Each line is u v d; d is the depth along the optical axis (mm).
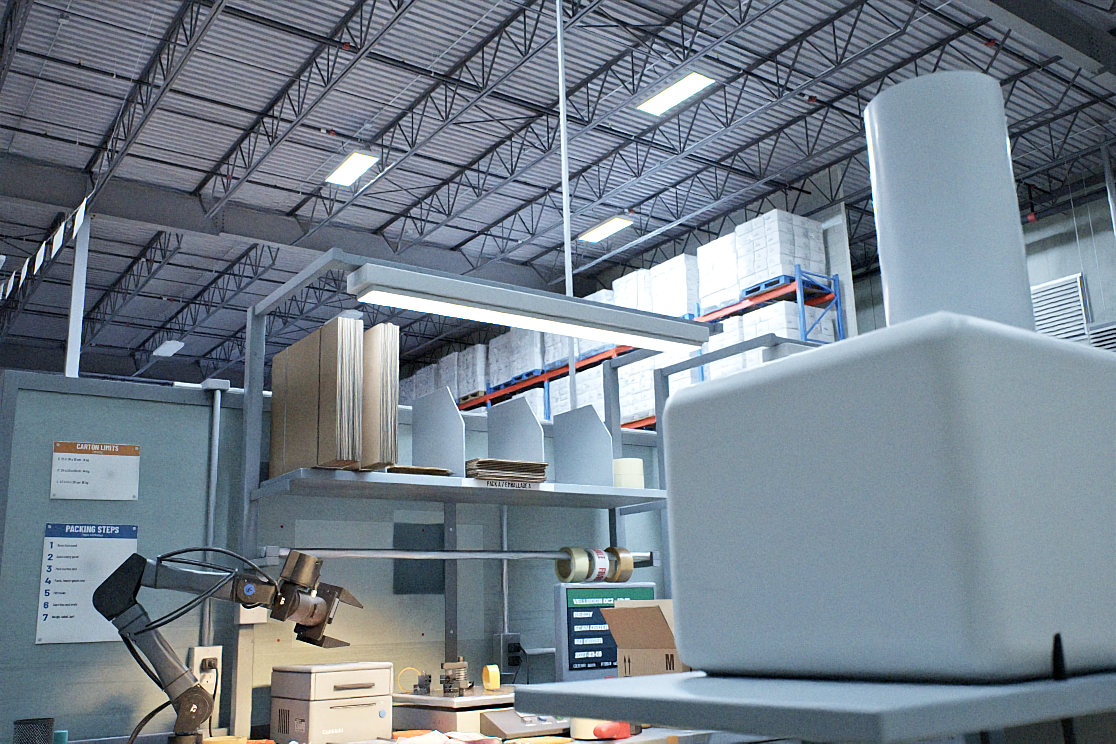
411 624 2949
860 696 444
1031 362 533
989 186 676
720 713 460
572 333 2817
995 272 661
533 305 2660
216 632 2625
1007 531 487
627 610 2634
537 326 2738
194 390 2716
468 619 3062
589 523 3403
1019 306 662
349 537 2892
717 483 619
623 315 2840
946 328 509
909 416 514
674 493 649
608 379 3472
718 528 614
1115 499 555
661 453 3559
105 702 2441
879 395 530
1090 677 508
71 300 17091
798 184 19327
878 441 527
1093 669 534
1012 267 667
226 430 2749
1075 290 19053
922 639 494
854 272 23381
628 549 3478
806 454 565
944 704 417
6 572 2376
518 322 2695
